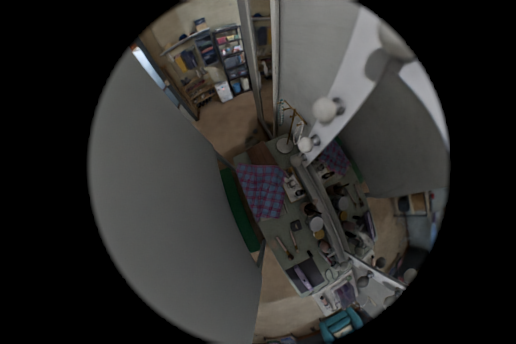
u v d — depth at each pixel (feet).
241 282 0.855
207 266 0.631
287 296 2.434
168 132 0.882
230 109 6.294
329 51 0.481
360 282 0.433
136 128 0.375
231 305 0.411
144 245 0.209
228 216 1.779
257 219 1.745
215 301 0.342
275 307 2.113
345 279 1.076
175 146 0.995
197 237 0.782
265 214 1.781
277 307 2.108
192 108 5.441
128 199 0.231
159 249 0.305
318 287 1.113
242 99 6.609
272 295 2.511
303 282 1.141
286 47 0.864
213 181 1.834
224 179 3.870
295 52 0.823
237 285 0.750
